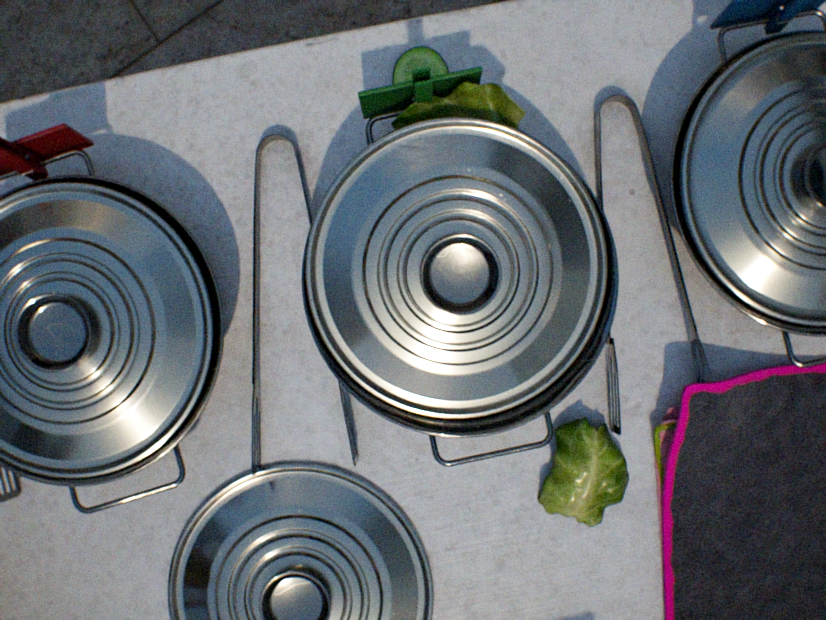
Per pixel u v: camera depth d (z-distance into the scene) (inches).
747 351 24.78
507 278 21.62
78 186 21.96
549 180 21.82
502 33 25.12
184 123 25.06
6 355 21.68
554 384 22.53
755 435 24.25
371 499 24.62
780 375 24.21
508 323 21.88
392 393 22.39
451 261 21.39
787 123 21.79
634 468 24.68
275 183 24.99
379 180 21.63
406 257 21.55
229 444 24.74
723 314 24.82
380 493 24.50
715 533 24.27
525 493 24.66
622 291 24.85
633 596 24.55
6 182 25.01
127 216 22.11
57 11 58.56
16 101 25.11
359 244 21.69
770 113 21.86
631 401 24.74
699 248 22.16
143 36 58.47
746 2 22.13
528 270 21.70
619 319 24.83
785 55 22.16
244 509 24.48
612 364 24.78
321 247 21.90
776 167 21.84
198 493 24.69
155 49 58.44
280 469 24.54
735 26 23.09
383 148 21.66
